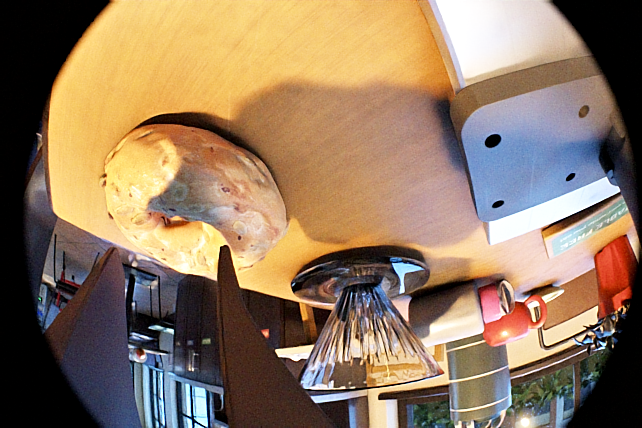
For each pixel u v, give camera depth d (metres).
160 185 0.080
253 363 0.050
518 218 0.135
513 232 0.150
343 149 0.113
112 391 0.052
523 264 0.264
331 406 1.310
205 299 1.637
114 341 0.063
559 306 0.658
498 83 0.062
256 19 0.063
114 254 0.073
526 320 0.329
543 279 0.351
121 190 0.081
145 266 2.072
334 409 1.290
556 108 0.058
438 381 1.031
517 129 0.067
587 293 0.588
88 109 0.074
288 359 1.004
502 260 0.242
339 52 0.076
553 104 0.057
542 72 0.054
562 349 0.697
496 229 0.145
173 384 3.160
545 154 0.076
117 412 0.050
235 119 0.095
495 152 0.077
